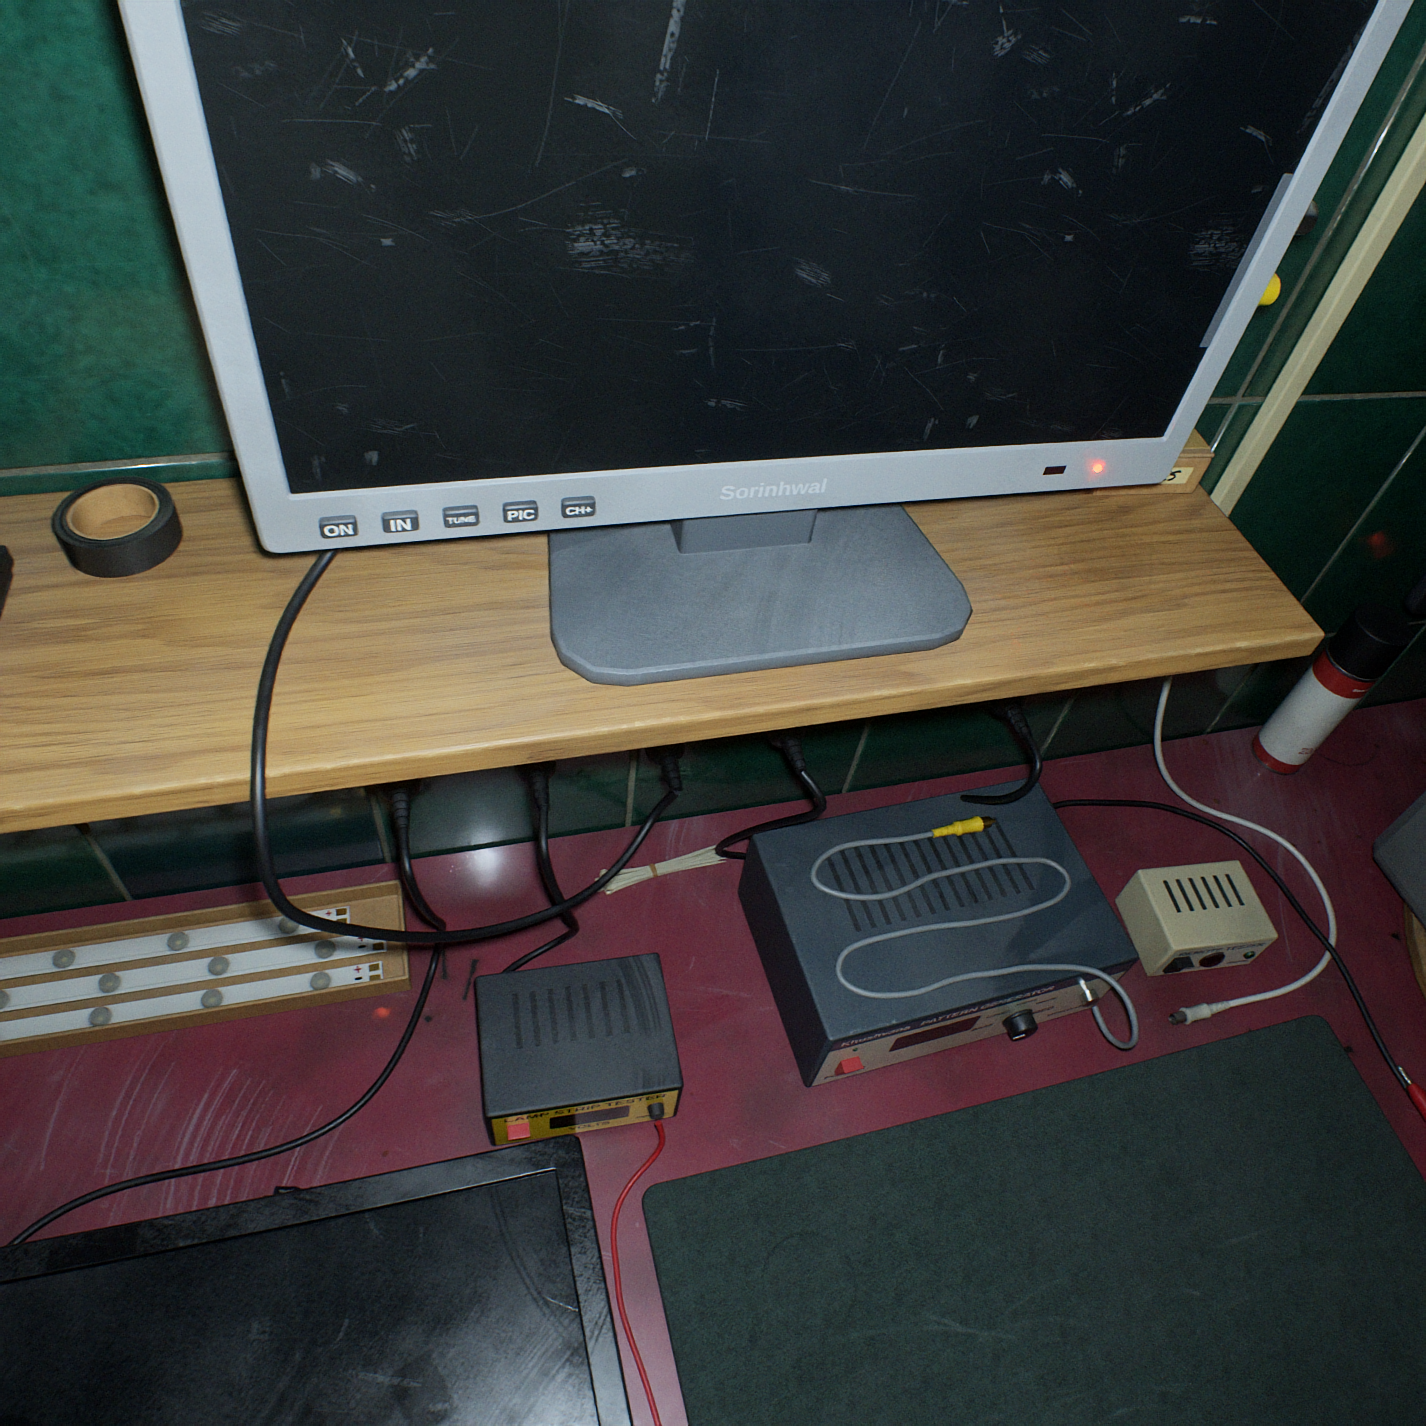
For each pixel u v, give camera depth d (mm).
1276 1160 741
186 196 311
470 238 348
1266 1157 741
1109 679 526
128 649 446
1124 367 469
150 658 445
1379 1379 648
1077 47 349
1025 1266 673
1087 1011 815
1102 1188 714
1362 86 385
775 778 887
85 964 735
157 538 474
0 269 422
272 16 283
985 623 523
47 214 412
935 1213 690
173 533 484
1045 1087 760
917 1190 699
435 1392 535
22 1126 662
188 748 417
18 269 425
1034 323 437
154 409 490
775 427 445
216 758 415
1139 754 1003
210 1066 706
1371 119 539
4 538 482
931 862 777
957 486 498
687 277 380
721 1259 655
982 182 381
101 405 481
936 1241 678
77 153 398
